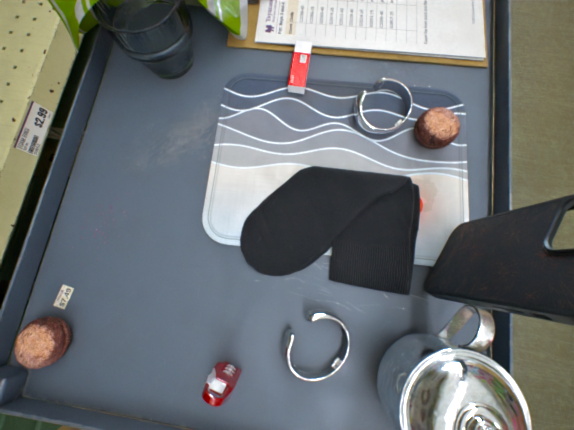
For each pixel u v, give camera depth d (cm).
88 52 57.8
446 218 29.6
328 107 32.5
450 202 30.0
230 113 32.6
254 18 35.2
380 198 29.3
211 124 32.7
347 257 28.5
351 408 26.4
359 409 26.4
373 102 32.6
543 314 14.8
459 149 31.2
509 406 18.0
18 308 27.9
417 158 31.1
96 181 31.4
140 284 29.0
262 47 34.3
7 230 34.7
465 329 27.7
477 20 34.2
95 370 27.4
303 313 28.2
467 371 18.9
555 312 13.9
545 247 16.6
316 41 34.0
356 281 28.3
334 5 35.0
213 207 30.3
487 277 20.0
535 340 107.8
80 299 28.8
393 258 28.4
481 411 17.6
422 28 34.1
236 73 34.0
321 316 26.0
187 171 31.5
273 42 34.0
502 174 29.4
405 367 21.1
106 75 34.2
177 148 32.1
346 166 31.0
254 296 28.6
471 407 17.8
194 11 36.0
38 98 36.5
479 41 33.6
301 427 26.1
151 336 28.0
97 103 33.5
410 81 33.4
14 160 34.7
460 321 23.8
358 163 31.1
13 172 34.7
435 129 28.9
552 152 123.4
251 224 29.4
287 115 32.4
